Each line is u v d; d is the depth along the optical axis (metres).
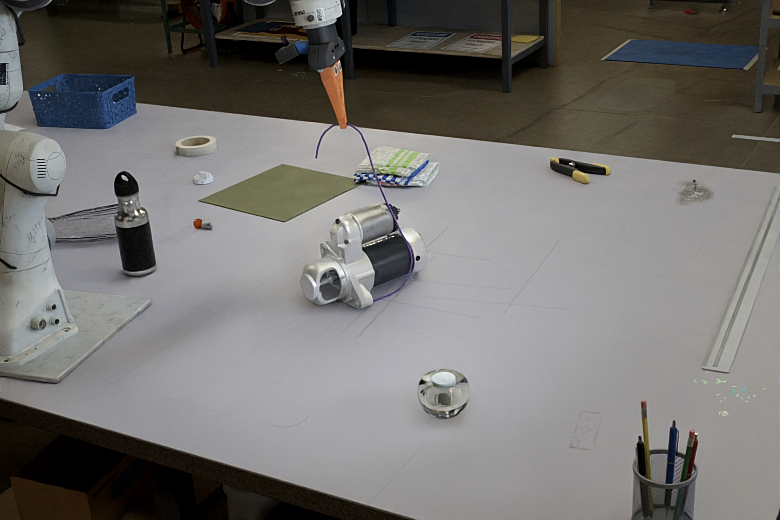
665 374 1.818
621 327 1.976
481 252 2.316
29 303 1.988
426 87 6.929
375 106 6.603
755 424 1.669
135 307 2.144
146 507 2.686
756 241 2.279
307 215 2.568
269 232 2.486
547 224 2.434
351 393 1.821
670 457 1.441
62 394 1.873
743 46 7.393
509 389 1.803
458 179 2.732
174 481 2.011
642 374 1.822
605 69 7.078
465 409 1.755
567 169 2.701
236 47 8.208
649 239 2.327
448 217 2.506
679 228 2.372
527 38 7.013
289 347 1.980
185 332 2.057
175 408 1.809
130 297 2.187
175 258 2.381
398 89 6.924
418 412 1.755
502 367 1.870
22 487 2.592
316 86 7.106
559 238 2.360
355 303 2.098
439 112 6.412
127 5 10.120
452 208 2.555
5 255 1.970
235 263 2.337
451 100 6.627
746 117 5.989
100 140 3.210
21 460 3.321
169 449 1.710
